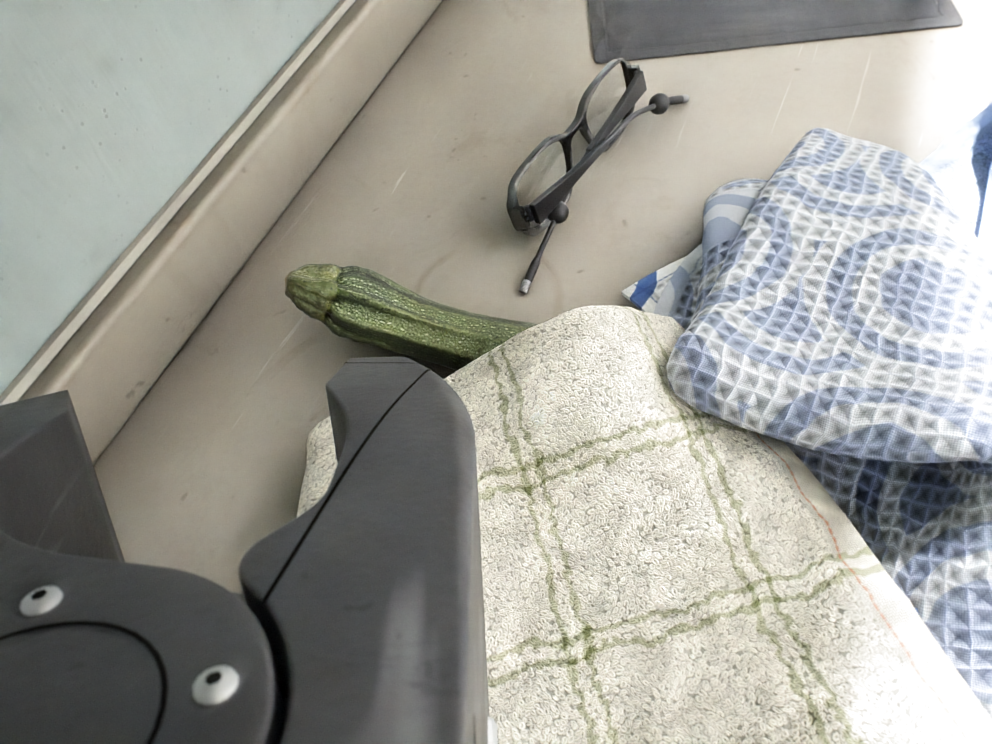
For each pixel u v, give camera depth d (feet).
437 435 0.307
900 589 0.666
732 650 0.643
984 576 0.597
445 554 0.231
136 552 0.912
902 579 0.670
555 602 0.713
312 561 0.230
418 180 1.210
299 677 0.187
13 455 0.322
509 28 1.407
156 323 1.010
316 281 0.943
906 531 0.694
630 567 0.713
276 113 1.124
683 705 0.621
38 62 0.800
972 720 0.556
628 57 1.305
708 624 0.666
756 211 0.872
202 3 0.983
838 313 0.760
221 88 1.061
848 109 1.167
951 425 0.610
